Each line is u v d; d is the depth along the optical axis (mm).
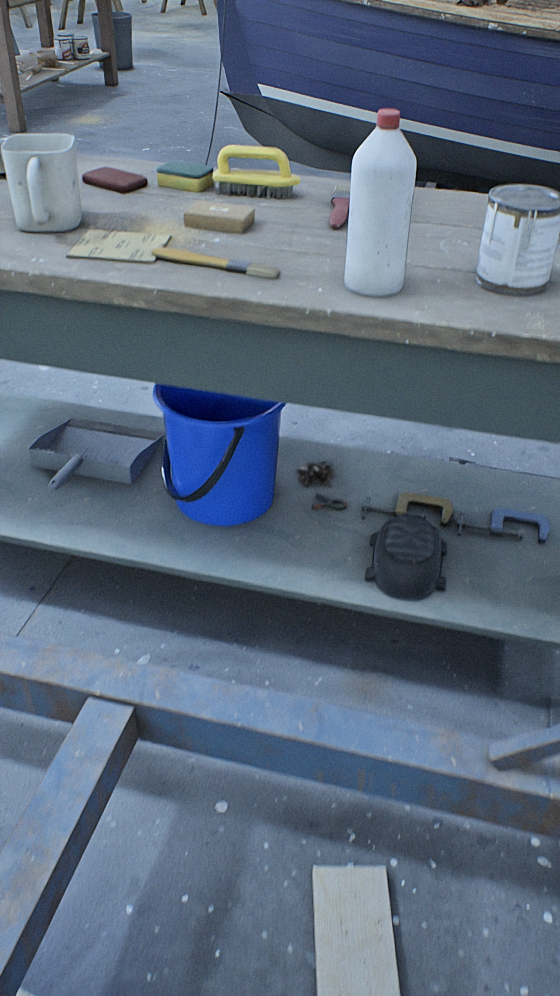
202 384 1368
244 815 1462
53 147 1425
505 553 1694
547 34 2584
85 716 1305
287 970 1259
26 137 1411
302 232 1435
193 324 1307
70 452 1942
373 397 1302
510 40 2677
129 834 1429
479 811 1258
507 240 1202
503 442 2421
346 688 1690
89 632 1798
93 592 1895
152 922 1312
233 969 1259
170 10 9054
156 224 1448
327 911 1309
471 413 1276
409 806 1482
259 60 3565
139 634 1796
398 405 1299
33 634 1790
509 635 1524
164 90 5963
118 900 1338
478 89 2861
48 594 1891
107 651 1756
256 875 1376
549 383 1216
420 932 1308
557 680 1718
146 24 8273
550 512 1805
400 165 1119
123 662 1380
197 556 1668
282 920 1318
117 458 1927
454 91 2934
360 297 1228
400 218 1164
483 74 2808
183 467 1681
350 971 1239
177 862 1391
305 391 1327
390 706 1656
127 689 1336
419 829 1447
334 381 1303
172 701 1319
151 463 1921
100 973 1251
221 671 1719
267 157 1539
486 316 1185
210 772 1529
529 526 1765
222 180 1565
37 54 5760
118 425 2044
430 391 1271
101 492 1829
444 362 1238
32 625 1811
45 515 1762
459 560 1675
